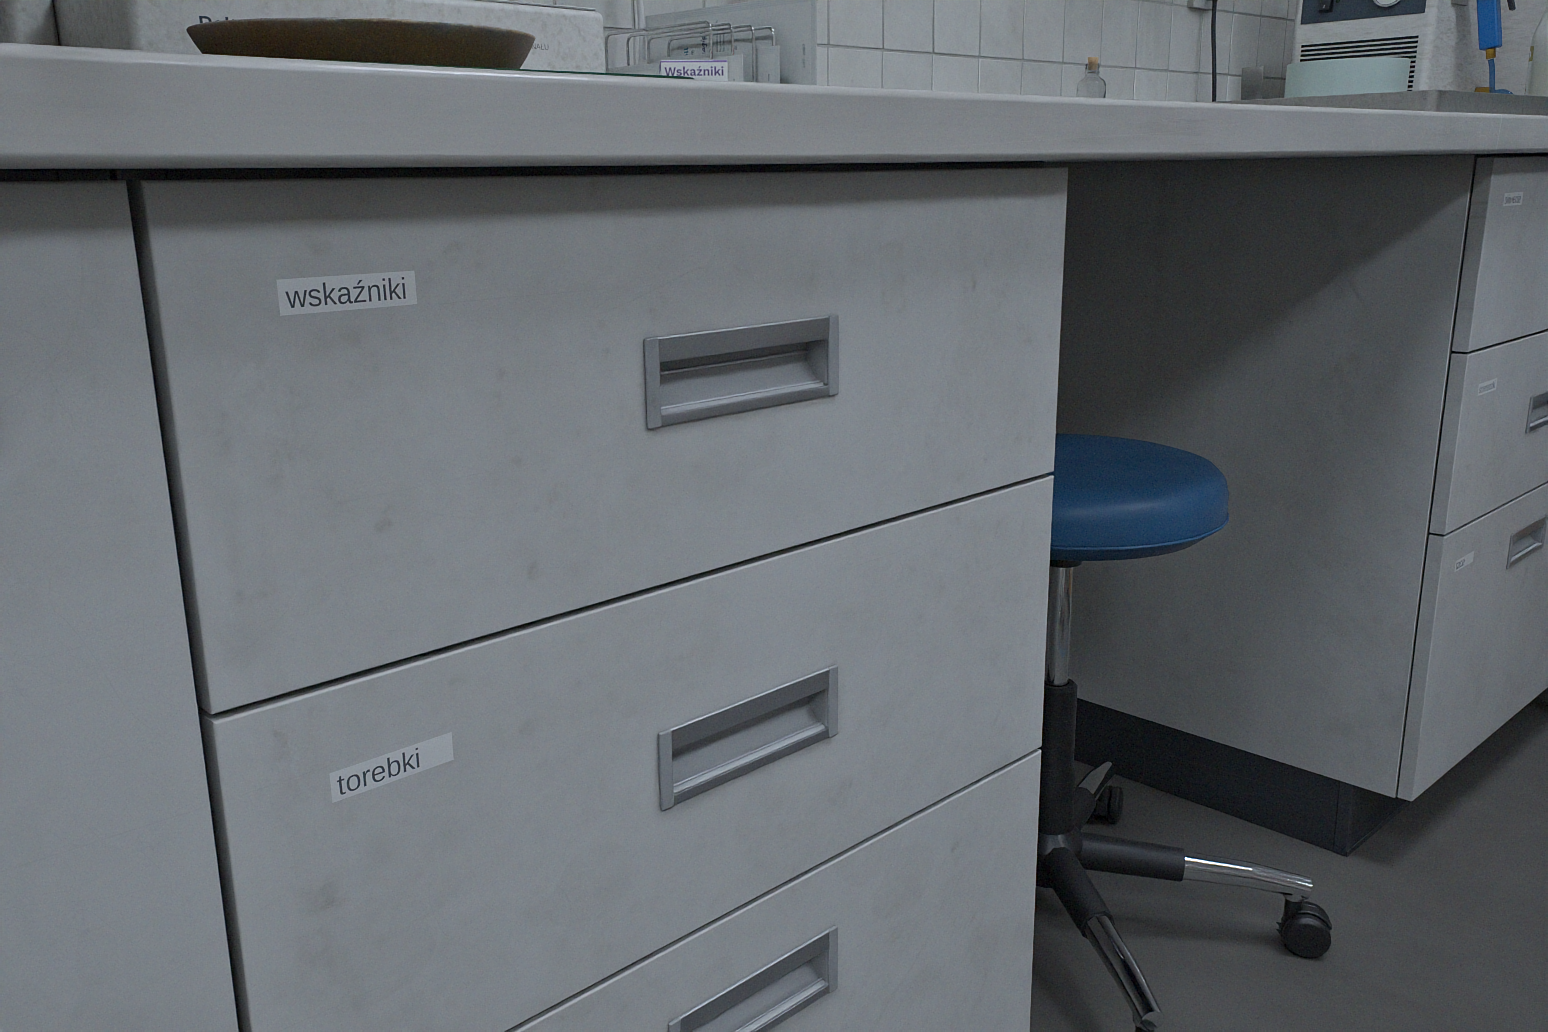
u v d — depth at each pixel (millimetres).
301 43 627
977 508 870
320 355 533
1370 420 1555
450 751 610
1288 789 1721
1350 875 1638
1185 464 1356
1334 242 1546
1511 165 1453
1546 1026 1354
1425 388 1505
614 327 634
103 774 503
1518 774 1902
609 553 657
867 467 784
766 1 1220
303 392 531
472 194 568
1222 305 1659
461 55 656
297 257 519
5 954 490
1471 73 2136
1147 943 1500
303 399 531
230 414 512
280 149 477
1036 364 888
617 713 679
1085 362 1817
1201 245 1664
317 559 548
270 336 517
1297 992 1410
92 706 495
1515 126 1354
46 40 825
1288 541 1655
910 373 797
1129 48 2034
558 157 561
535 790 650
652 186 635
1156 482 1284
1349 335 1554
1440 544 1527
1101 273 1773
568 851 673
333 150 491
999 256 838
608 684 672
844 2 1592
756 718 778
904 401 797
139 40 757
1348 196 1526
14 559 468
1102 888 1613
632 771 694
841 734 812
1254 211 1608
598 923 696
